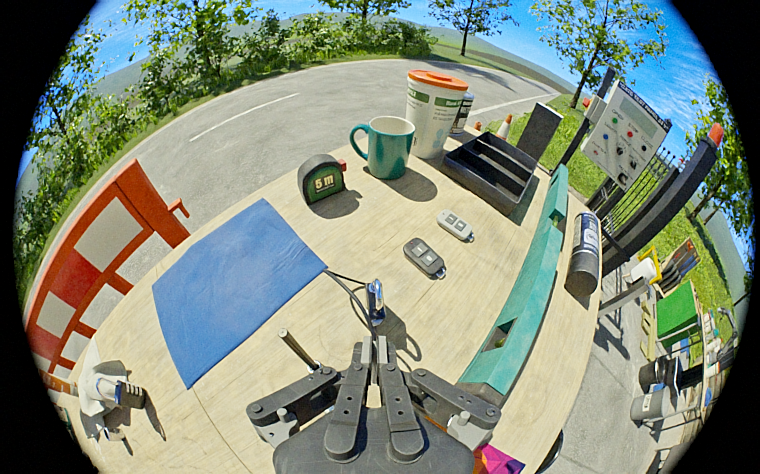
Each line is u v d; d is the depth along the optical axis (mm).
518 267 292
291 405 76
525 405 169
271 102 2686
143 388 103
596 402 667
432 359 210
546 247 234
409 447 51
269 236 284
